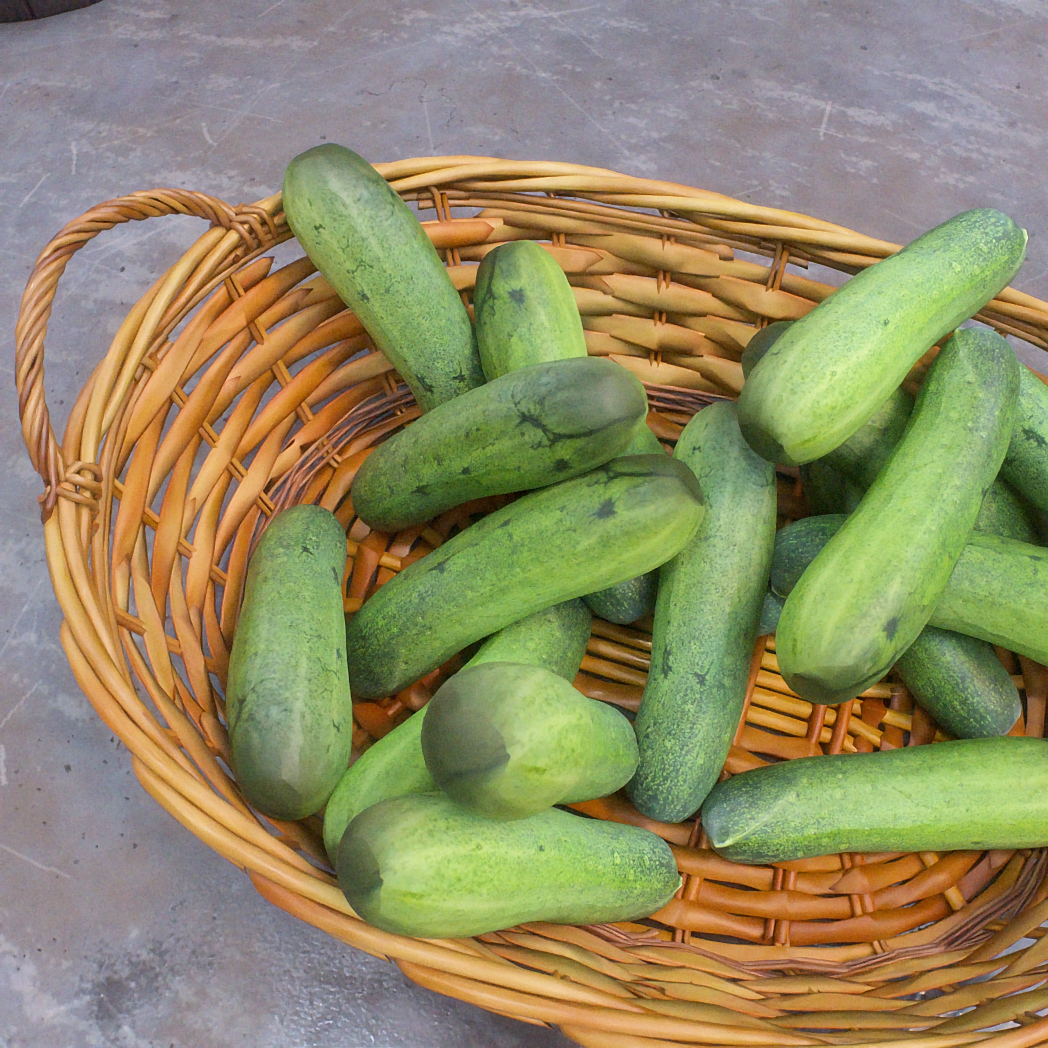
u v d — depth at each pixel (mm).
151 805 429
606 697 447
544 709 254
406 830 272
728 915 401
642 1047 285
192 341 413
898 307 363
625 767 369
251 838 311
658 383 510
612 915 362
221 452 439
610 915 361
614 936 387
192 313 561
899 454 371
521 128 634
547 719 253
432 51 675
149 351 394
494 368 429
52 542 342
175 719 352
